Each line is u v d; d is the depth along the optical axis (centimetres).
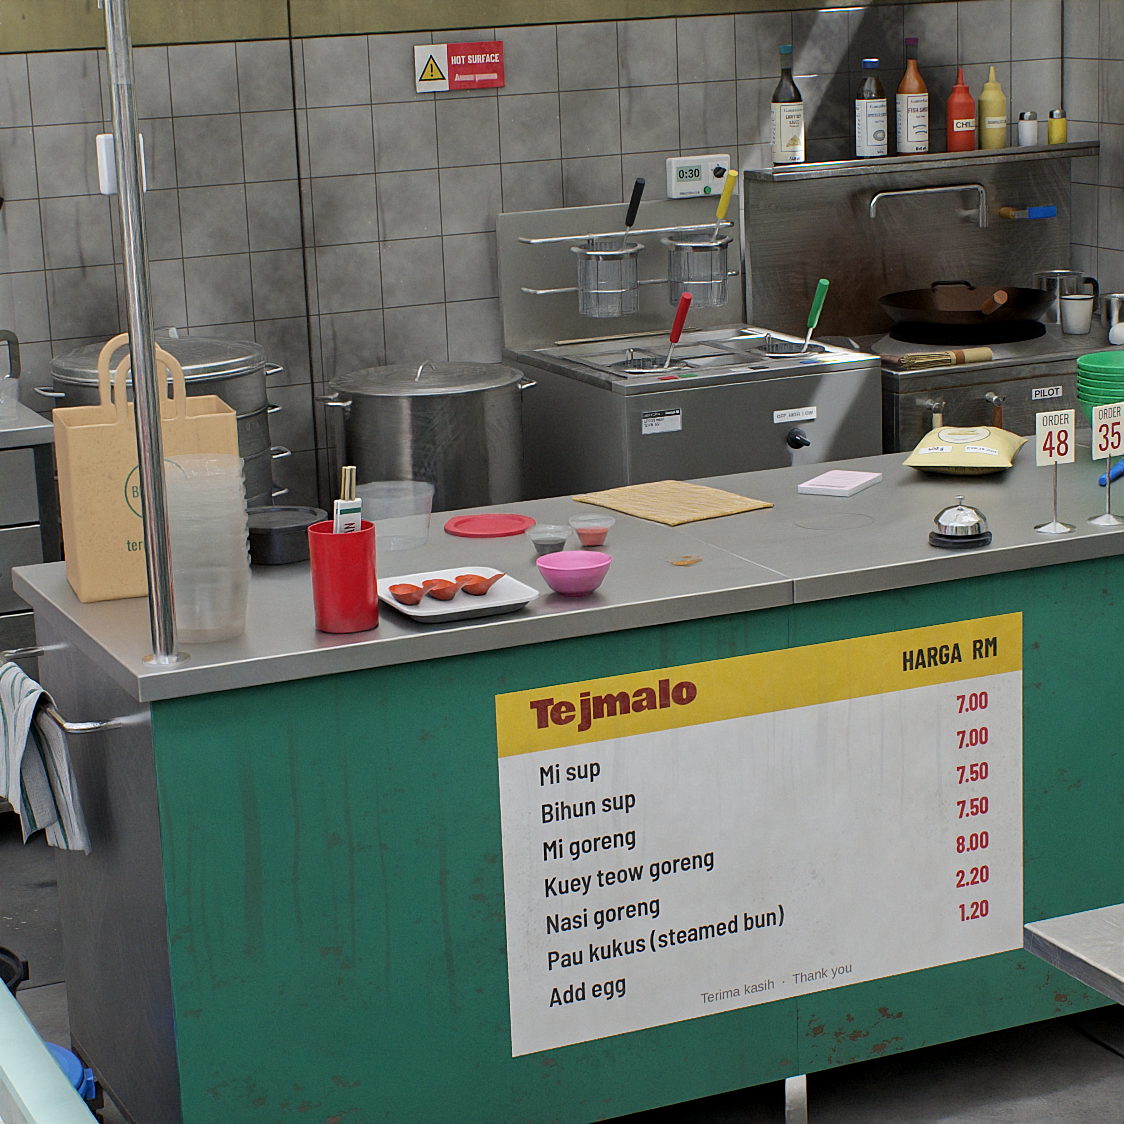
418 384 557.8
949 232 649.4
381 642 340.1
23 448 504.7
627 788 360.6
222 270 589.7
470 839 352.6
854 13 639.3
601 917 362.8
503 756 352.1
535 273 606.7
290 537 381.9
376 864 347.8
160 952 343.9
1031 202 657.1
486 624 345.7
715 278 600.6
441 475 554.5
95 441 361.3
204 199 585.0
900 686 375.1
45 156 569.4
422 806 348.9
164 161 579.2
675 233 618.9
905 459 439.4
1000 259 656.7
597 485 569.9
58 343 577.5
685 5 622.0
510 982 359.1
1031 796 387.8
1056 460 382.6
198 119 580.4
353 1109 353.3
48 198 571.3
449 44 599.9
